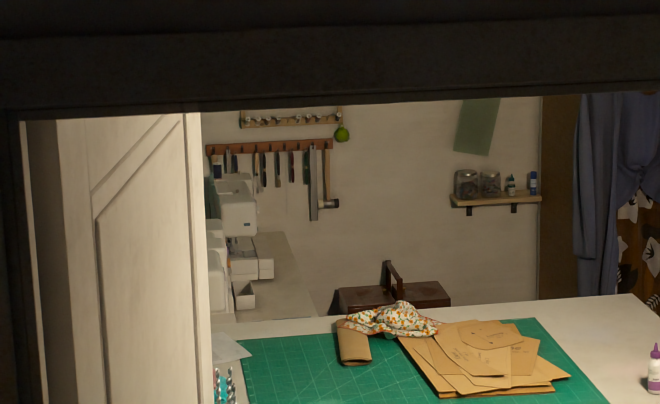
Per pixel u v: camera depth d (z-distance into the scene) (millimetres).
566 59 1305
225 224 4443
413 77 1283
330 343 3421
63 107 1249
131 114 1259
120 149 1642
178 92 1248
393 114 5141
